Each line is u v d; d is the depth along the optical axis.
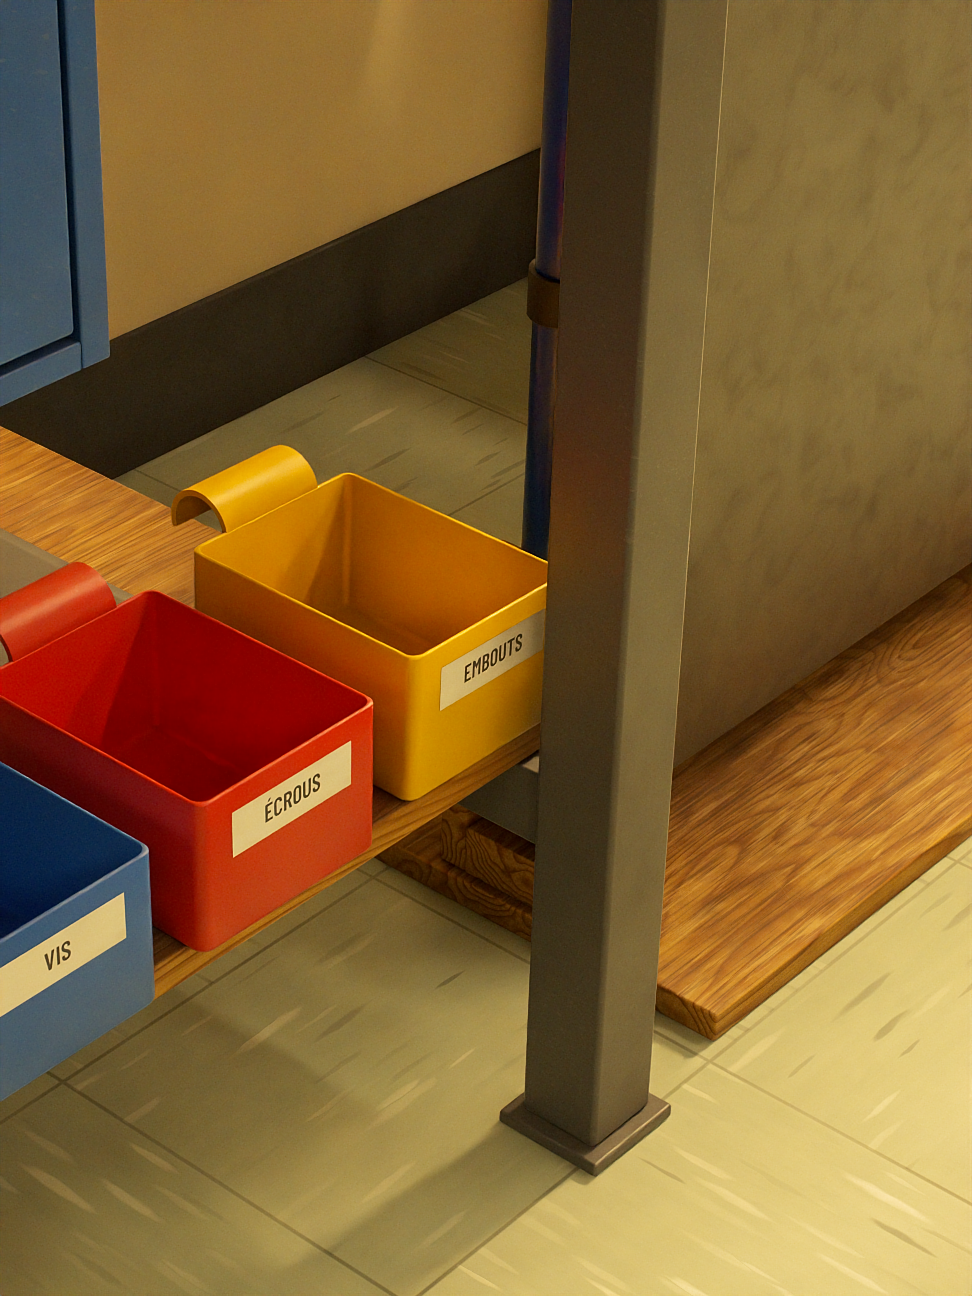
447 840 1.606
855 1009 1.547
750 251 1.492
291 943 1.581
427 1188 1.425
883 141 1.552
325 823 1.247
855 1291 1.374
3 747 1.251
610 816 1.335
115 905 1.146
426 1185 1.427
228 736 1.319
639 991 1.415
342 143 2.057
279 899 1.242
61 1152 1.439
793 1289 1.374
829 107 1.498
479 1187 1.427
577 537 1.277
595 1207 1.417
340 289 2.105
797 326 1.556
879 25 1.505
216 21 1.915
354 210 2.094
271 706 1.290
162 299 1.974
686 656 1.599
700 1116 1.474
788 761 1.704
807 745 1.719
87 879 1.189
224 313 2.018
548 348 1.433
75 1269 1.373
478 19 2.122
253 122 1.979
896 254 1.609
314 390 2.110
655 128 1.159
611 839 1.341
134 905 1.156
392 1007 1.538
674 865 1.618
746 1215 1.415
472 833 1.590
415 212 2.139
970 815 1.667
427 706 1.287
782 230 1.508
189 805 1.179
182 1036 1.514
